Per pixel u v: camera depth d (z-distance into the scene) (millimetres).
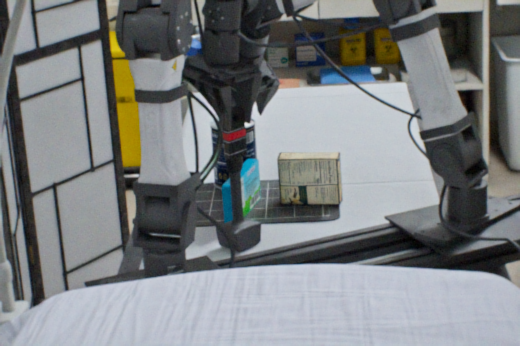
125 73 4850
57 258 3829
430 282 1356
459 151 1942
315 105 2845
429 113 1960
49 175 3747
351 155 2499
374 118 2725
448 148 1952
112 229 4009
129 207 4784
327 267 1390
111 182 3971
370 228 2030
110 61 3867
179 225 1774
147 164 1768
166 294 1352
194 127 1789
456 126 1937
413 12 1912
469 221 1974
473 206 1970
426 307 1292
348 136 2616
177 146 1774
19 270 3415
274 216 2200
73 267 3892
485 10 4554
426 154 2042
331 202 2231
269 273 1383
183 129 2735
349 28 4973
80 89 3795
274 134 2658
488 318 1257
